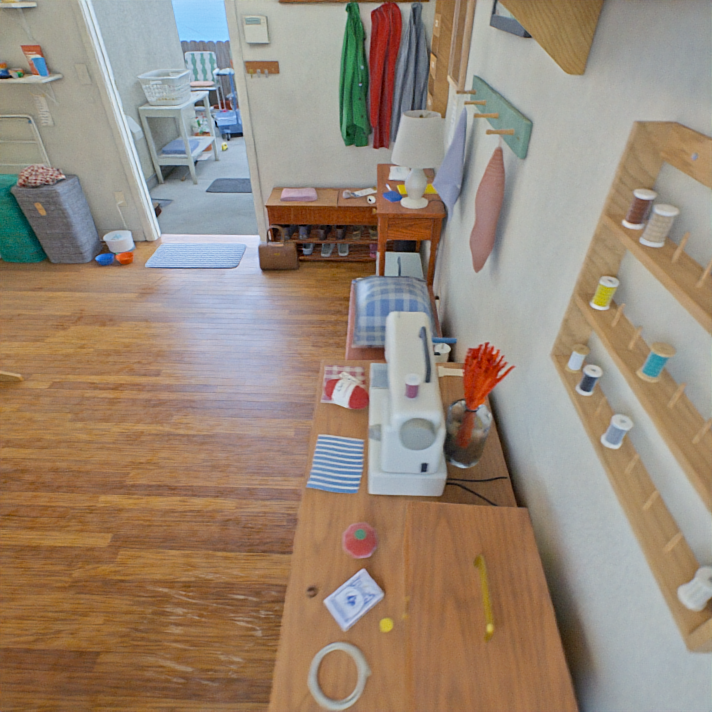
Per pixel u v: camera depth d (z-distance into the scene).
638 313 0.612
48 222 3.239
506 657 0.639
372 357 1.786
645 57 0.608
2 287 3.184
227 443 2.086
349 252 3.515
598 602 0.700
